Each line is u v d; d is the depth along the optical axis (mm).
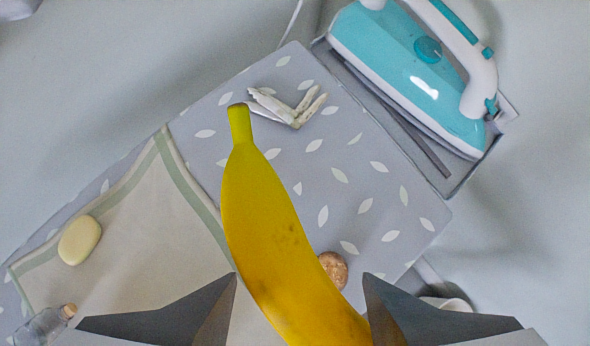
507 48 369
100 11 304
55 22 266
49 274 292
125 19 344
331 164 370
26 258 291
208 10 445
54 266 295
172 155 350
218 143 362
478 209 663
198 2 415
